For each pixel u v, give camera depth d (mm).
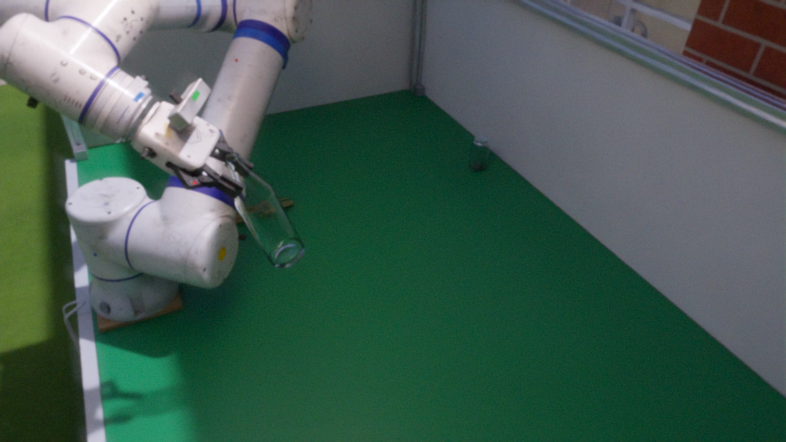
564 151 1646
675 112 1280
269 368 1221
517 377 1225
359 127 2084
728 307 1280
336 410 1146
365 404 1159
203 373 1205
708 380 1237
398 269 1484
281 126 2070
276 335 1294
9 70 760
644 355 1286
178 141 844
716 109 1188
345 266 1486
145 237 1148
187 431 1097
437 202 1728
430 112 2200
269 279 1437
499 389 1199
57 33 786
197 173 874
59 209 3052
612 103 1439
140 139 823
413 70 2276
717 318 1314
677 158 1305
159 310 1319
